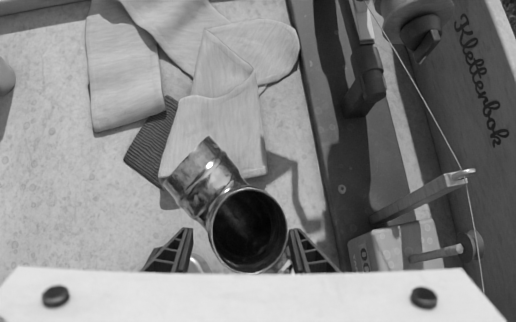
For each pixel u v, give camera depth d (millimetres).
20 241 323
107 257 327
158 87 359
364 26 319
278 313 78
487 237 310
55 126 355
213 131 360
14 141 348
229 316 77
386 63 403
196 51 386
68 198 338
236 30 394
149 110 357
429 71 371
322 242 346
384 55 406
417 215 360
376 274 91
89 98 366
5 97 359
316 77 378
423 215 360
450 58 334
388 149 363
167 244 156
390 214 298
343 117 368
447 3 223
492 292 307
